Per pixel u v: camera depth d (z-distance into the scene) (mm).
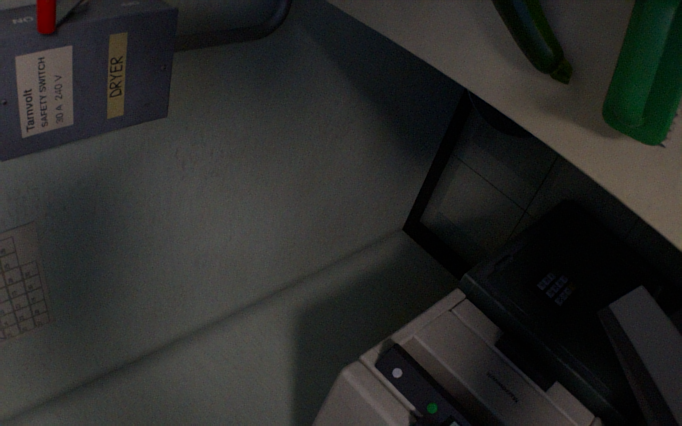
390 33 578
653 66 310
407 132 1439
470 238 1788
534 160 1517
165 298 1153
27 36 495
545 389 905
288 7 801
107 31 565
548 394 906
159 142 857
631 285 1185
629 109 332
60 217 800
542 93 467
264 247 1310
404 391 844
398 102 1304
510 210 1634
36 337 925
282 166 1145
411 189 1709
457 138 1699
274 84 961
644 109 362
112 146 791
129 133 799
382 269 1702
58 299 909
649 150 404
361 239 1688
